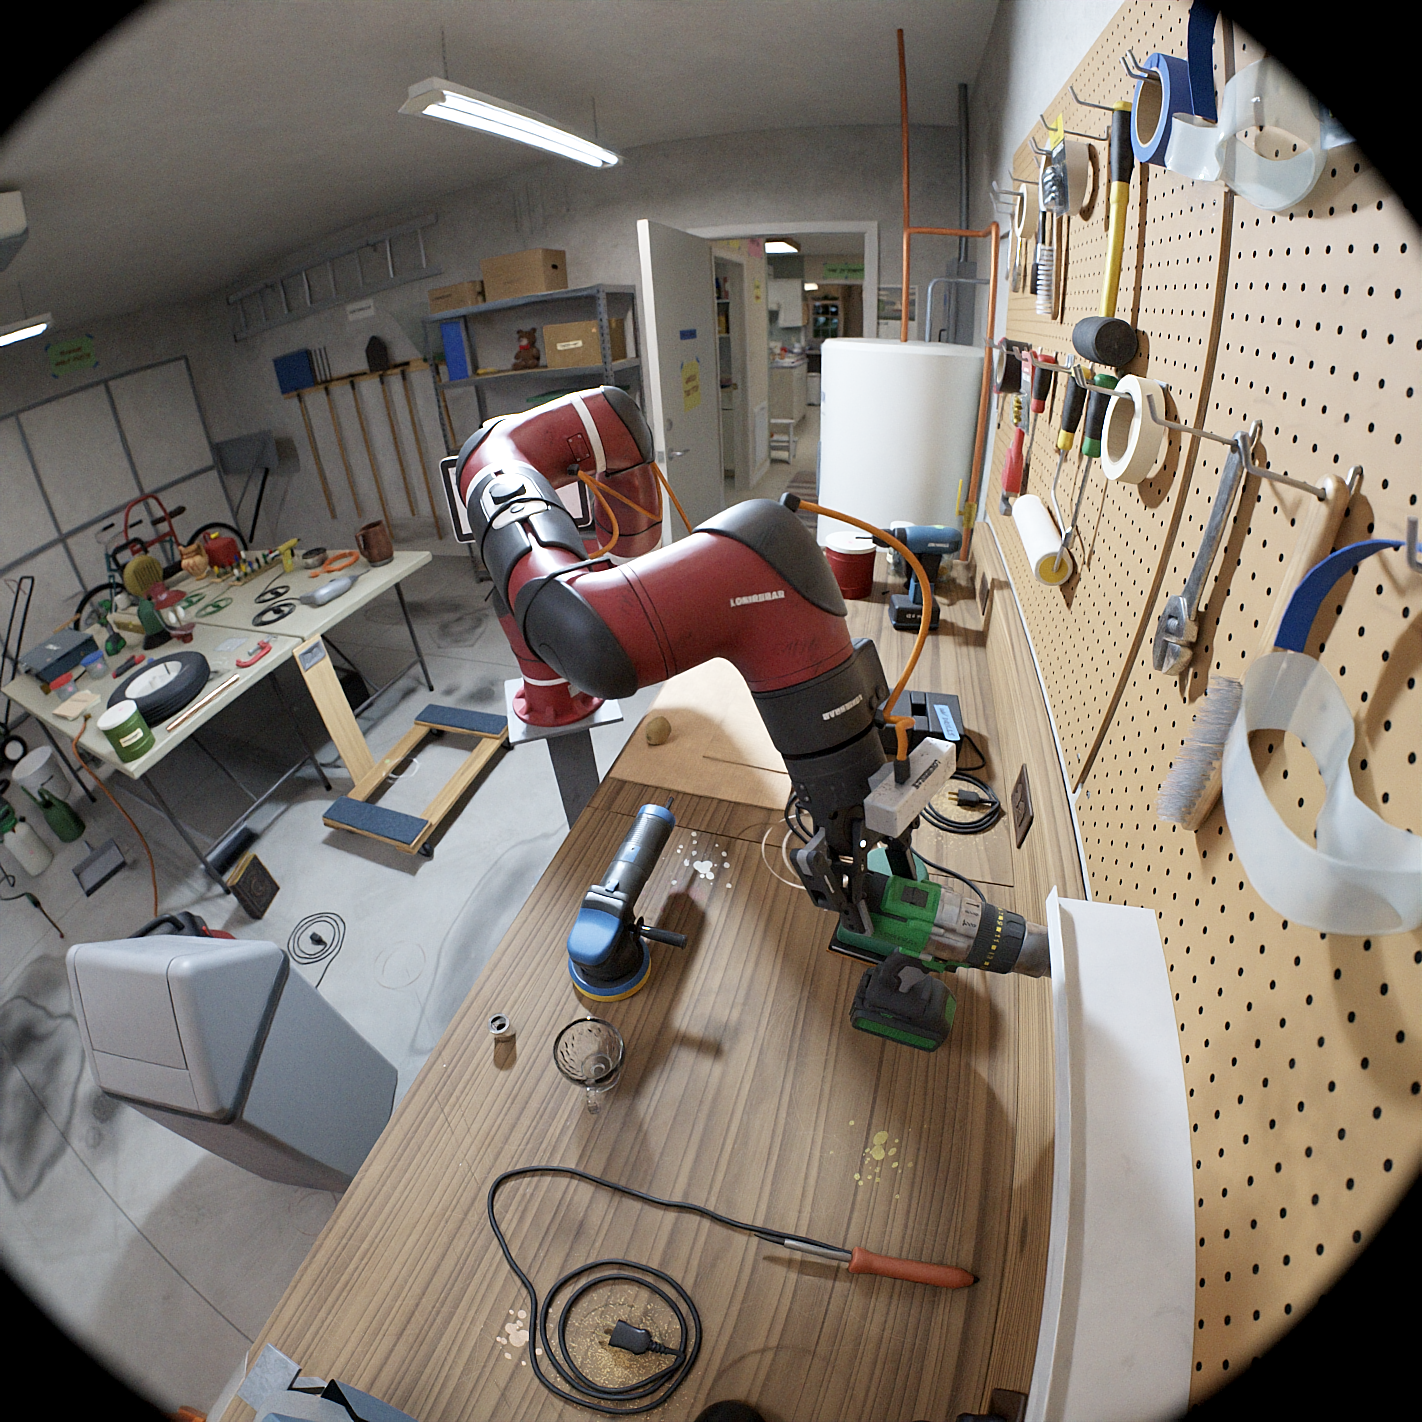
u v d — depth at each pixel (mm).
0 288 1479
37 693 1820
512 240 2977
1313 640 245
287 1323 347
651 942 744
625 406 658
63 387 2902
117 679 1825
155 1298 756
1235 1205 184
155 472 3849
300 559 2661
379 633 3529
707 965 711
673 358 2546
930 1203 451
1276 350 258
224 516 4601
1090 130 512
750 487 5384
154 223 1755
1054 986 365
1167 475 451
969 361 1532
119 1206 927
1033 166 830
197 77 844
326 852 2063
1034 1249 349
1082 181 548
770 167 2378
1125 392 478
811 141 2237
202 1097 718
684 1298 400
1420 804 151
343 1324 358
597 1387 330
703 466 3187
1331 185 157
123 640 2076
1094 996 349
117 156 1039
